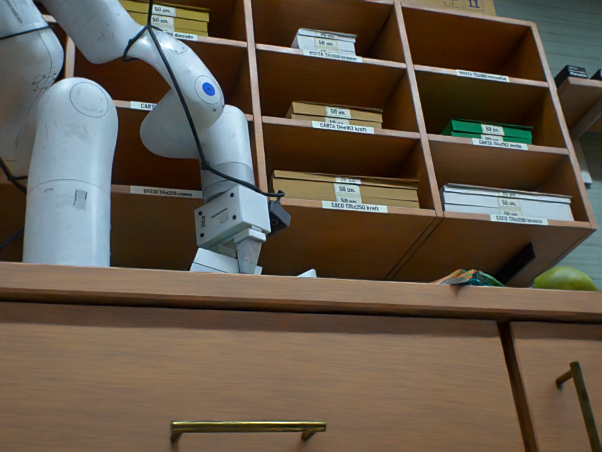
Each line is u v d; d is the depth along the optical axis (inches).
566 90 71.02
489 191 58.05
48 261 35.99
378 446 31.48
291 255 57.76
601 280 69.07
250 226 45.12
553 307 36.48
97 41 45.70
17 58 40.42
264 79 60.49
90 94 40.29
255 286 32.75
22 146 41.79
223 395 30.71
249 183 46.51
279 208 49.29
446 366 34.03
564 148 62.09
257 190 47.19
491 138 60.72
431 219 55.24
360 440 31.39
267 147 57.14
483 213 57.06
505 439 33.18
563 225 57.88
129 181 59.13
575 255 69.58
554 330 36.49
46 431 28.29
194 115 44.92
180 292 31.70
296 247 56.84
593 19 85.91
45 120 39.36
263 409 30.89
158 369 30.48
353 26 65.51
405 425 32.23
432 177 56.57
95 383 29.56
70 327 30.29
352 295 33.83
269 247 56.48
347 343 33.24
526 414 34.36
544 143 64.57
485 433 33.05
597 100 72.66
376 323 34.07
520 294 36.31
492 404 33.79
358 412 31.93
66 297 30.68
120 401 29.51
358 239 56.68
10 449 27.68
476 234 57.63
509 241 58.99
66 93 39.80
